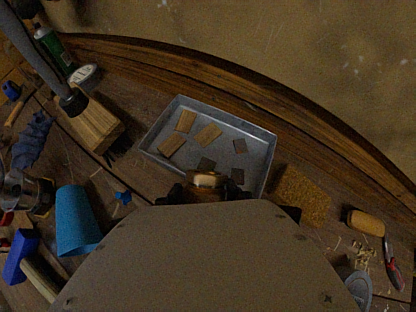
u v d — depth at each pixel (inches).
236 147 9.78
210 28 5.14
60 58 10.61
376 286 5.52
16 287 3.95
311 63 4.32
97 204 7.81
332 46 3.37
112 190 8.30
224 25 4.78
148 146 9.45
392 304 4.45
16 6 4.30
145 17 5.66
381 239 7.26
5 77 10.61
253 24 4.26
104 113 7.15
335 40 3.15
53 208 7.18
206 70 8.09
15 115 9.82
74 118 6.93
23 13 5.09
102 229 7.22
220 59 7.01
